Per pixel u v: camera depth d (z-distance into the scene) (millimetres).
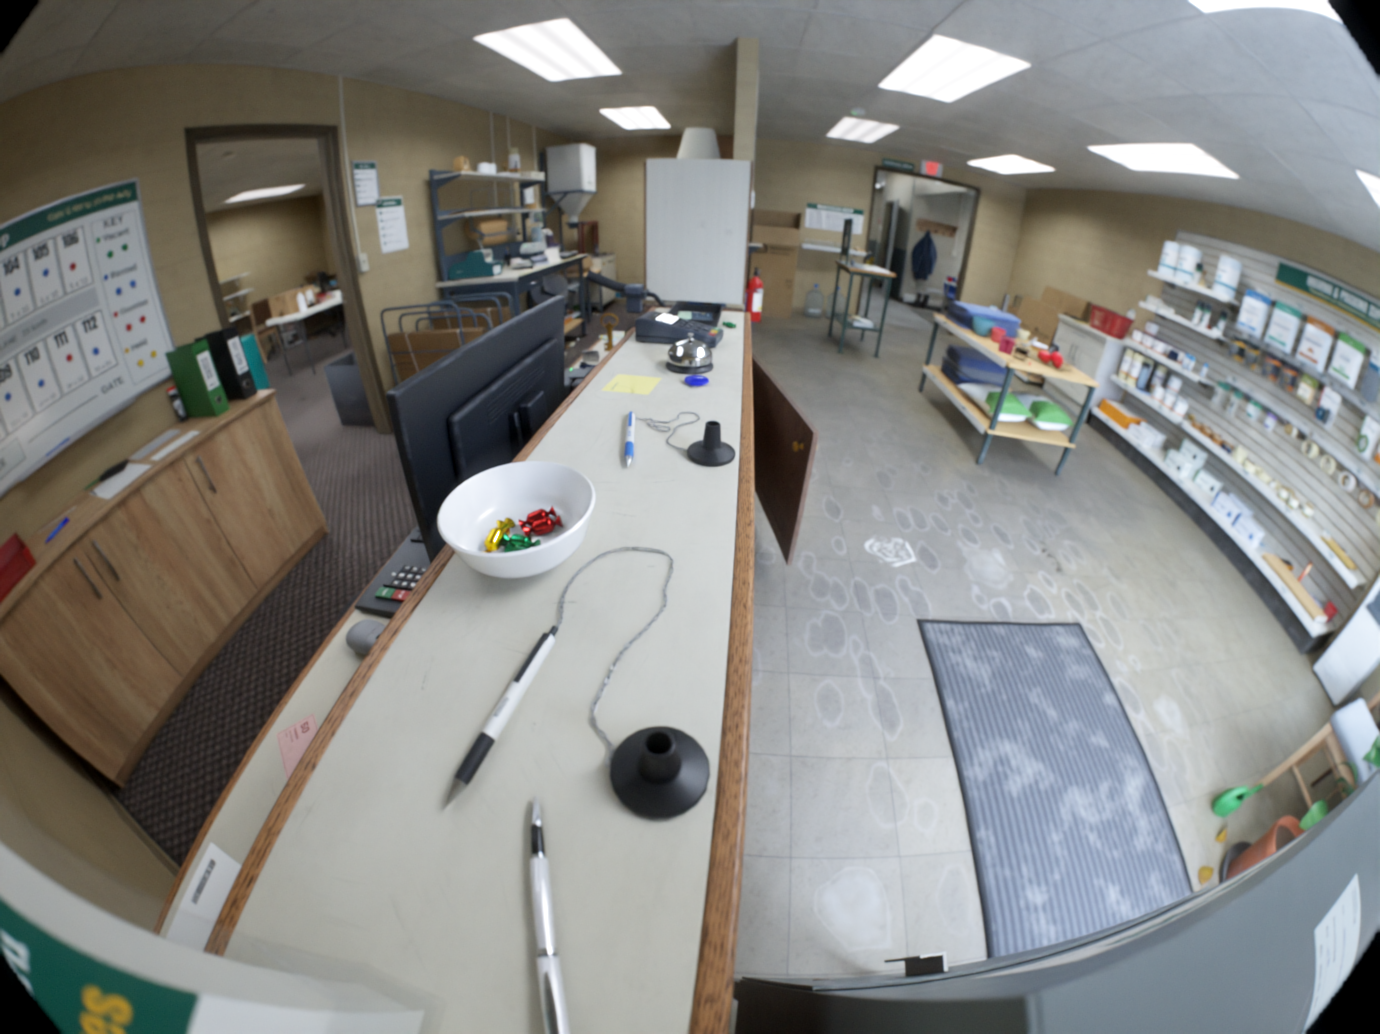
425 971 129
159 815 715
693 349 733
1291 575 1331
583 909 167
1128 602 1637
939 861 911
